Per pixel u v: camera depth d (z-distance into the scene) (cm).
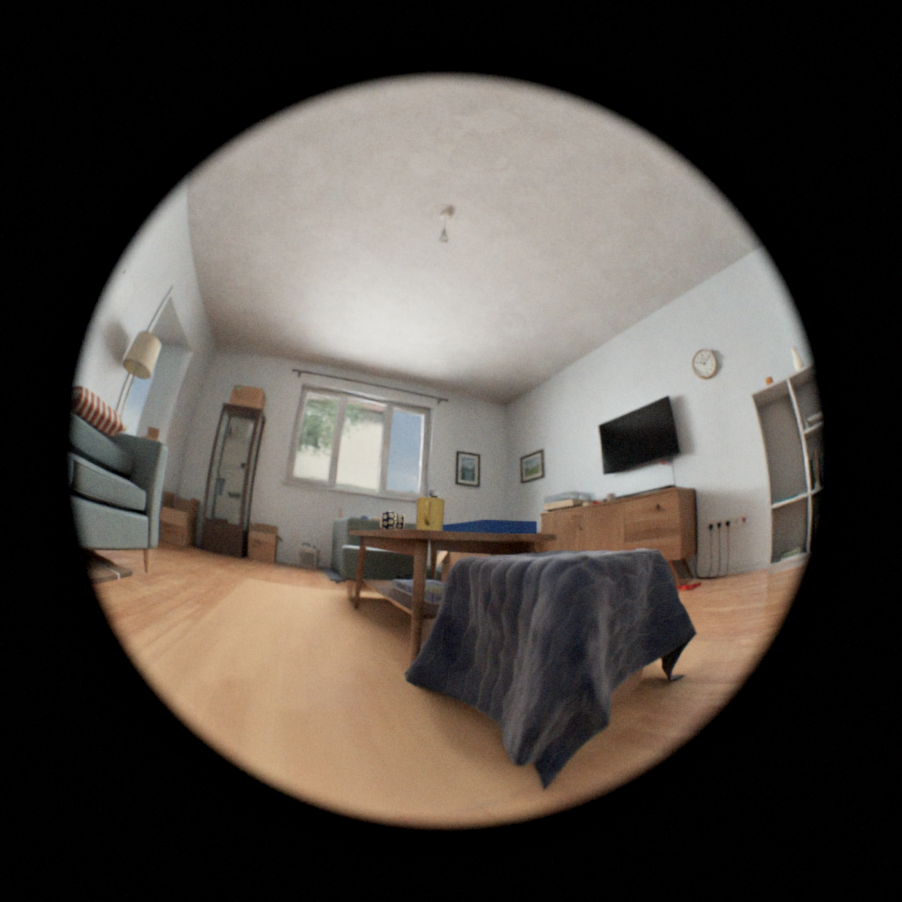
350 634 102.0
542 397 406.0
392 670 72.5
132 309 106.0
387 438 403.2
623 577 44.6
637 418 250.5
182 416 254.5
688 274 176.5
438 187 151.1
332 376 374.0
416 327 310.9
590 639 32.9
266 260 200.0
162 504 216.7
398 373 404.6
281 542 309.8
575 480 329.9
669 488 179.7
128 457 85.8
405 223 183.1
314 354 355.9
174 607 67.9
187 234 134.6
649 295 219.7
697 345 194.4
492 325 302.3
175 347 288.9
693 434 199.4
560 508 294.2
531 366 372.4
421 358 369.0
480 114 89.0
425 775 25.9
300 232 178.8
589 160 108.9
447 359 369.5
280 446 335.8
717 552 158.2
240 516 263.8
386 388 411.7
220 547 246.7
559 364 361.3
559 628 35.3
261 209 145.4
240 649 60.6
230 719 26.5
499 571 55.0
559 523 284.2
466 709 51.0
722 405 171.9
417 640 75.8
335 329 310.2
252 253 187.7
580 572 40.5
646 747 21.5
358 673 66.9
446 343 337.7
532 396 427.2
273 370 350.9
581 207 151.3
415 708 50.6
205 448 291.9
